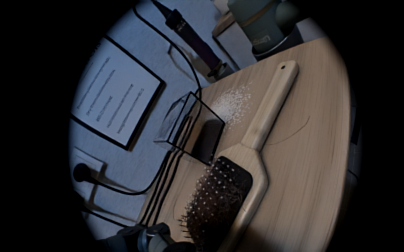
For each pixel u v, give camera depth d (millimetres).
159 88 371
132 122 334
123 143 323
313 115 125
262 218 121
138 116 342
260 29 210
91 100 271
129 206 348
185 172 264
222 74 355
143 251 80
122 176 335
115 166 324
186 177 253
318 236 83
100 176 302
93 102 275
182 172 273
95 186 295
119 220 331
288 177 120
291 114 145
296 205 105
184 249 59
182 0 396
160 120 390
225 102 266
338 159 94
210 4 466
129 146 334
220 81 334
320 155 107
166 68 389
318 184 99
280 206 114
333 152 99
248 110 204
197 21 439
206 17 460
